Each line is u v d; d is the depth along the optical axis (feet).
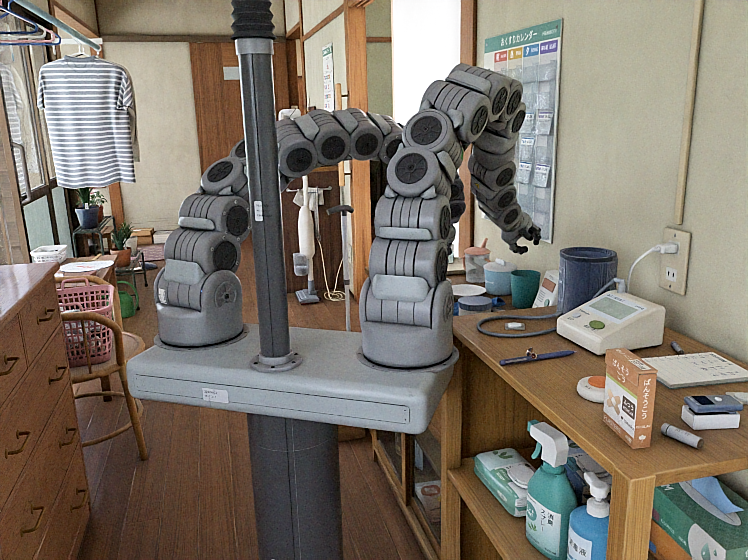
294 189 14.915
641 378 2.708
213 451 8.295
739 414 2.929
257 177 3.347
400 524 6.741
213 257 3.945
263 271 3.479
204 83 22.108
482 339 4.157
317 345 3.959
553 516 3.735
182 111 22.347
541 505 3.802
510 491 4.248
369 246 14.190
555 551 3.781
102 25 21.082
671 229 4.301
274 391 3.517
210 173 4.196
